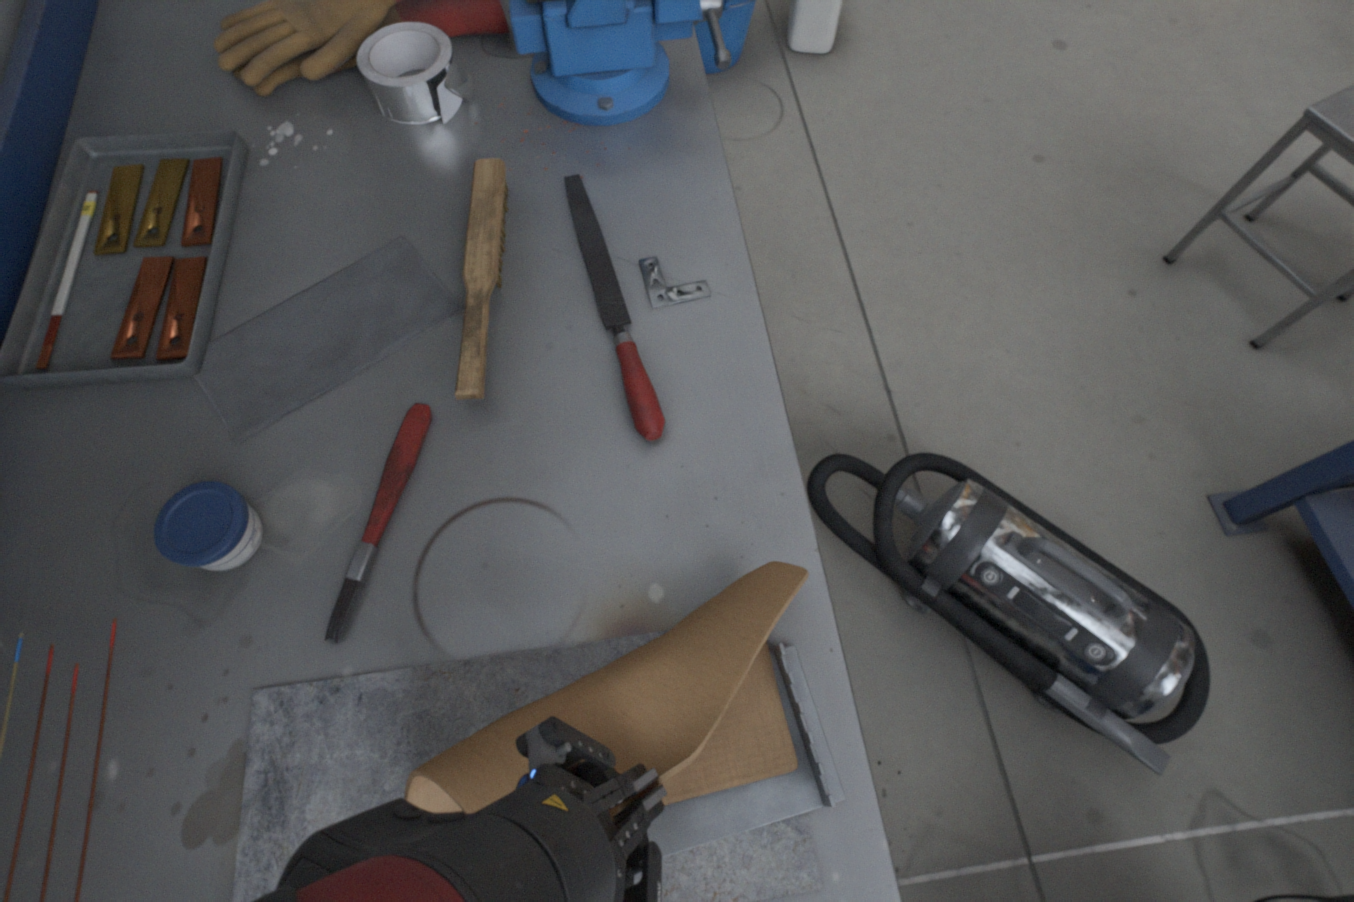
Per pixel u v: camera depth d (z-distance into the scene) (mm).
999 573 1229
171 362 698
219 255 739
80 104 846
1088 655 1189
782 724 551
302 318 720
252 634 594
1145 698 1168
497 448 665
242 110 844
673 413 681
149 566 617
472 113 844
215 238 734
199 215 767
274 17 846
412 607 604
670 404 685
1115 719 1197
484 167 757
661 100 854
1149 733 1222
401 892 238
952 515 1262
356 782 546
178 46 889
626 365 678
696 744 486
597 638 594
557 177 803
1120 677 1176
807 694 571
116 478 651
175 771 551
